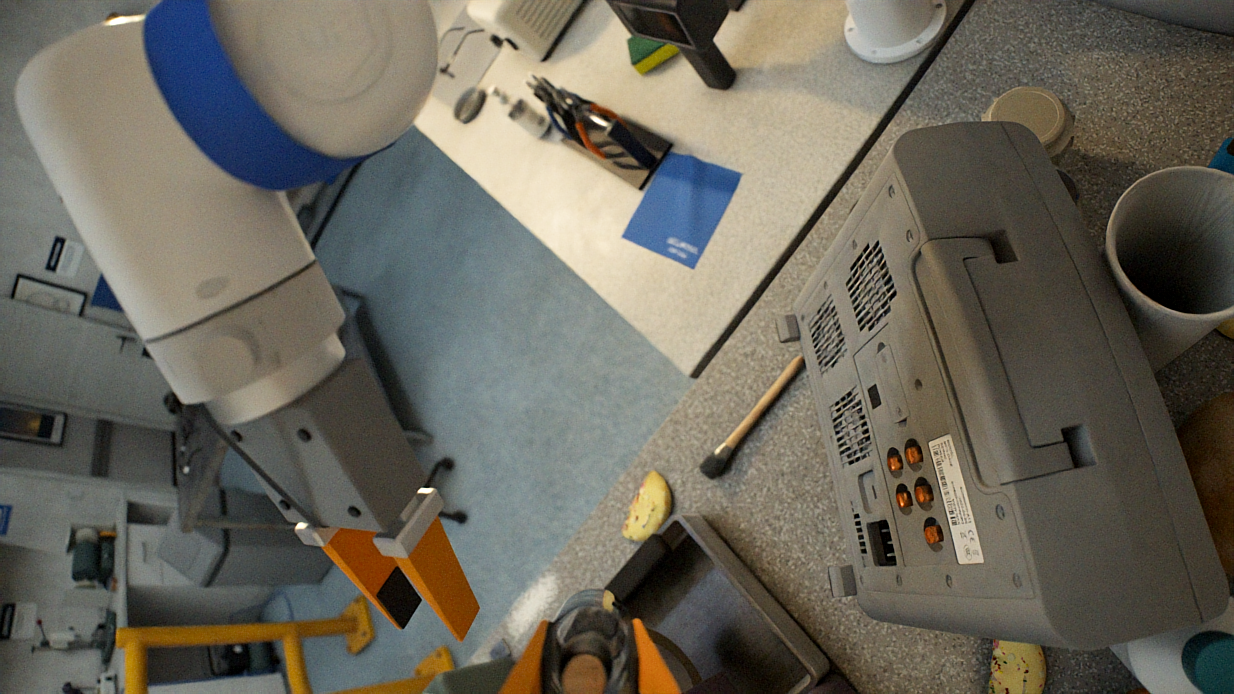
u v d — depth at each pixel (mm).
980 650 392
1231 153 308
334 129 161
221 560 2232
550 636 191
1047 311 258
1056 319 255
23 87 129
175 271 159
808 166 616
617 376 1866
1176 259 308
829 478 514
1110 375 241
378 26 148
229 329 167
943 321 285
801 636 465
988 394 248
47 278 3201
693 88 764
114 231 149
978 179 295
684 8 548
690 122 750
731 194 674
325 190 4003
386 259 3202
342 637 2511
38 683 2161
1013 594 227
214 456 1779
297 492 227
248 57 141
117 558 2607
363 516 219
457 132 1175
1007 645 369
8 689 2057
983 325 262
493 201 2632
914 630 429
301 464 213
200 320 174
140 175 146
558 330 2106
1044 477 228
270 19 137
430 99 1321
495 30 981
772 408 570
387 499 223
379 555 283
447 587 262
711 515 581
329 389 201
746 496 562
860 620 460
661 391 1738
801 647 445
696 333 654
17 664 2158
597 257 794
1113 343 249
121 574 2457
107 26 134
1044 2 477
